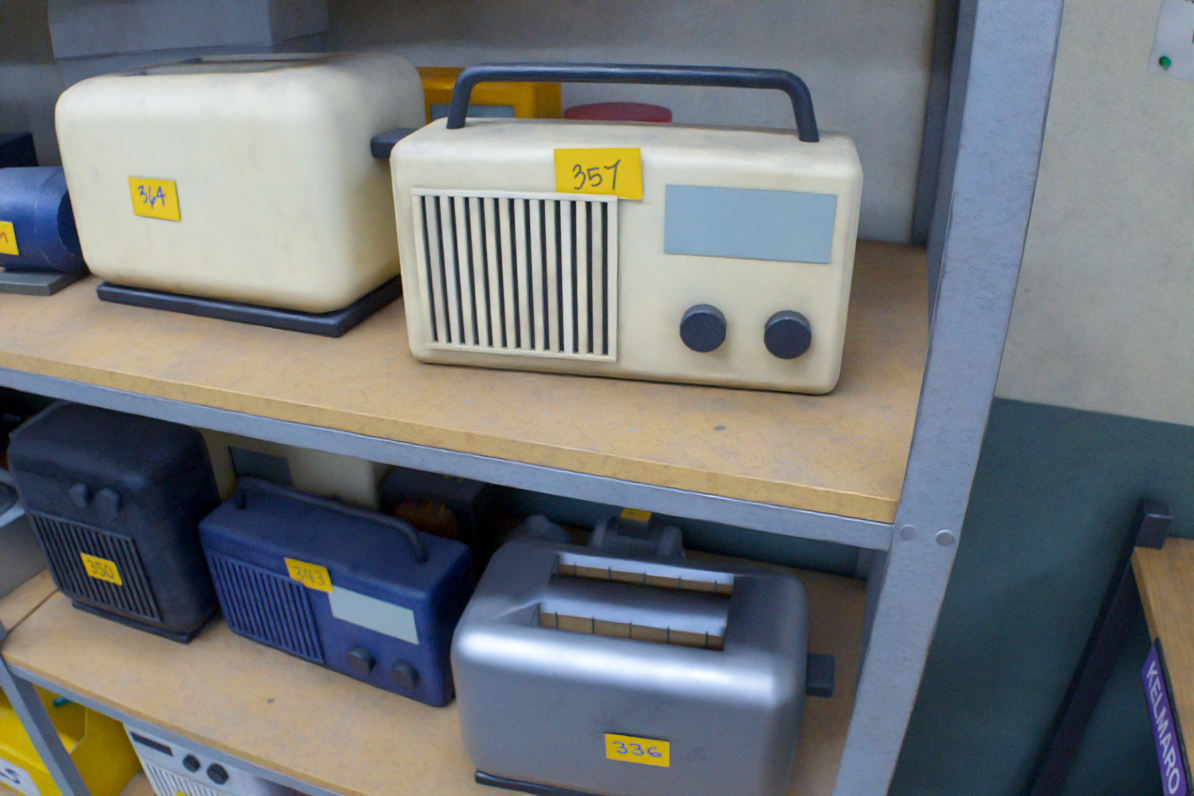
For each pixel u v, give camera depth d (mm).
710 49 800
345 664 866
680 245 519
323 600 829
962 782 1134
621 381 576
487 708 699
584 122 563
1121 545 904
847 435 516
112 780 1167
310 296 617
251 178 583
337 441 558
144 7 776
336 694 862
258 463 1070
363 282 638
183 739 823
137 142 604
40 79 1044
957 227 381
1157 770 1030
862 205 826
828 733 819
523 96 733
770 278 520
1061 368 838
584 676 663
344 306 640
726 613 700
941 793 1155
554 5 822
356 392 565
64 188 711
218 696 852
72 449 832
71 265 741
